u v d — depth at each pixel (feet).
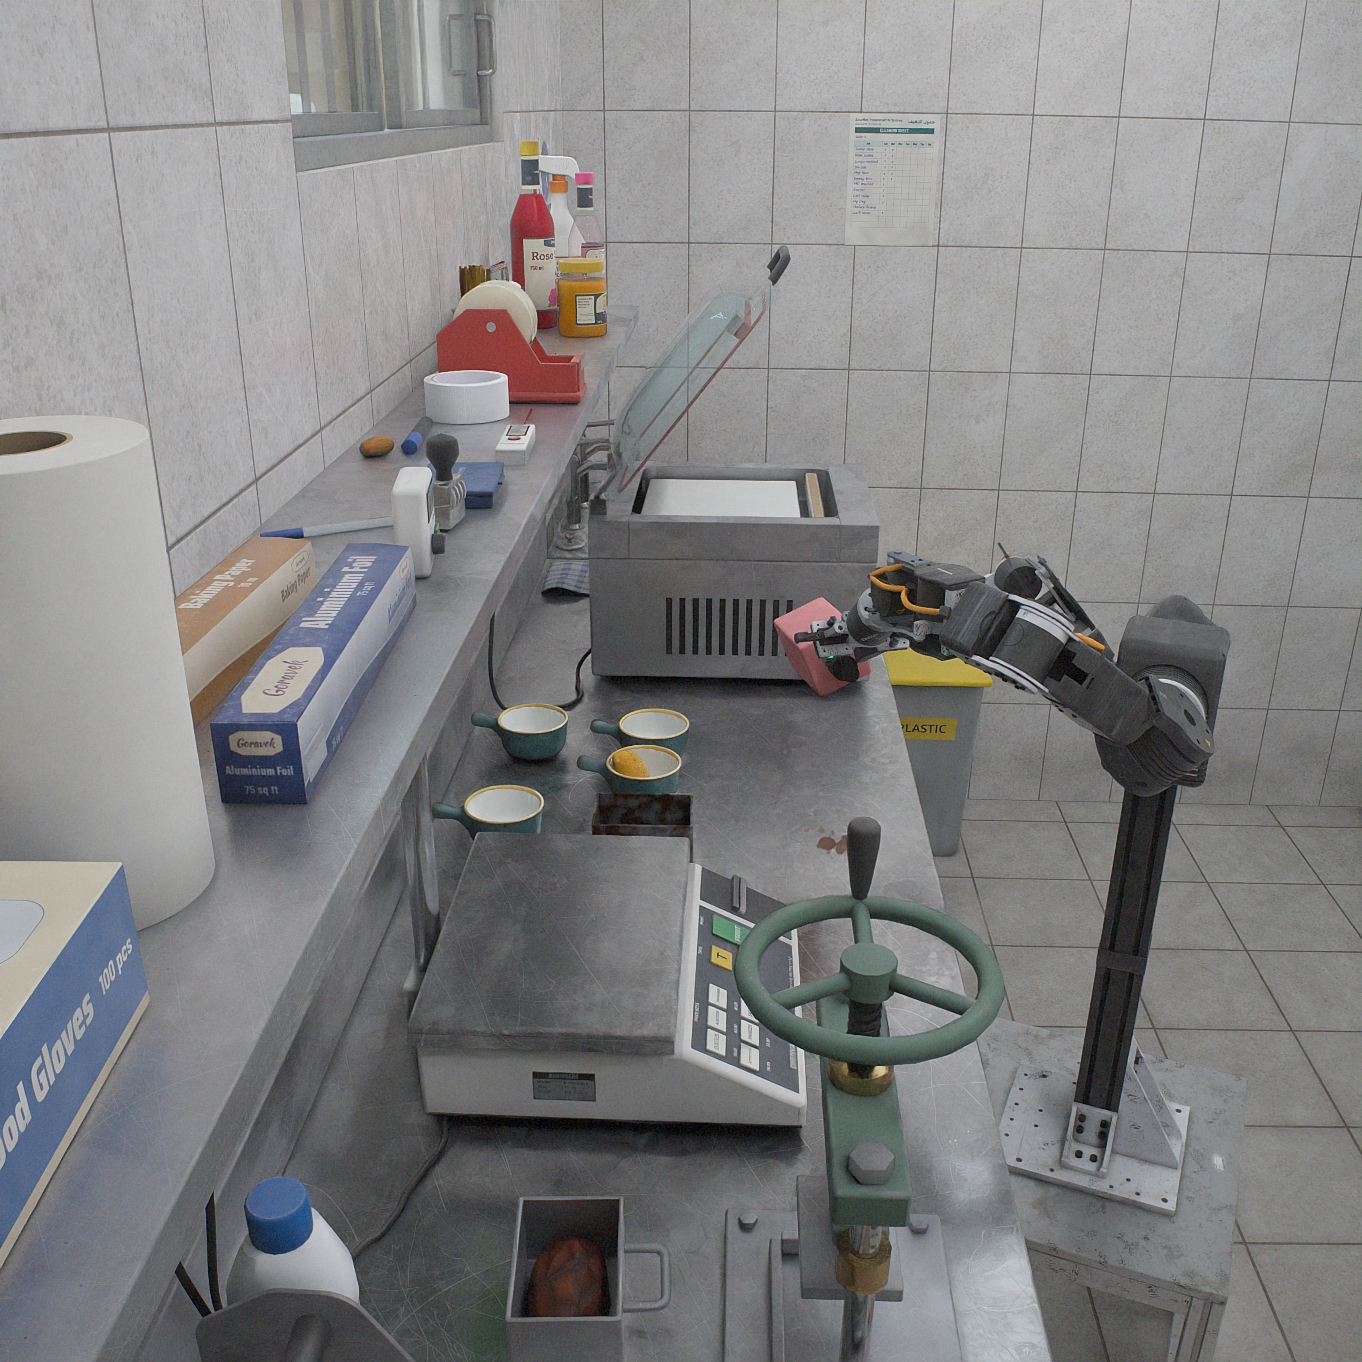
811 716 7.082
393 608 3.056
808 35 9.887
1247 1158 8.137
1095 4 9.706
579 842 5.026
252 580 3.008
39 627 1.787
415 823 4.368
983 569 11.508
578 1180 4.025
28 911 1.651
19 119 2.540
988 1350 3.459
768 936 3.158
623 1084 4.113
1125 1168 5.922
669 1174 4.050
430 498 3.523
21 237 2.569
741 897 4.957
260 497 3.949
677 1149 4.148
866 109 10.077
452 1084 4.144
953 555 11.470
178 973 1.918
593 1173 4.052
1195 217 10.276
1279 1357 6.795
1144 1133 5.909
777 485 7.978
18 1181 1.459
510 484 4.368
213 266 3.537
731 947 4.681
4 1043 1.435
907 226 10.402
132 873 1.979
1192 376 10.769
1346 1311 7.054
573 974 4.266
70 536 1.769
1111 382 10.820
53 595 1.781
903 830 5.980
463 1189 3.986
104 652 1.850
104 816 1.924
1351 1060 8.976
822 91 10.040
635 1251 3.564
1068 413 10.938
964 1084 4.426
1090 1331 6.971
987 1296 3.622
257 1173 3.804
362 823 2.324
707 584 7.183
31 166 2.594
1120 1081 5.860
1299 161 10.071
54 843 1.910
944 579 4.680
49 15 2.632
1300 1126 8.390
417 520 3.431
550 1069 4.102
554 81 9.747
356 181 4.831
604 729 6.552
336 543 3.787
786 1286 3.609
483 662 7.156
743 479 8.127
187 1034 1.792
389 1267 3.708
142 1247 1.451
